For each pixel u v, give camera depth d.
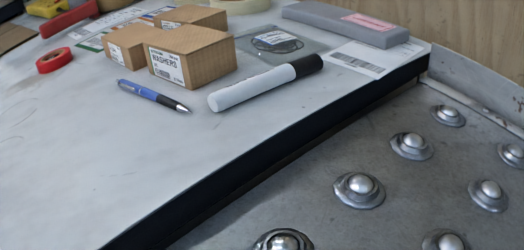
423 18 0.494
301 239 0.278
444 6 0.447
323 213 0.302
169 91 0.387
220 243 0.292
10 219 0.292
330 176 0.327
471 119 0.374
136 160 0.318
